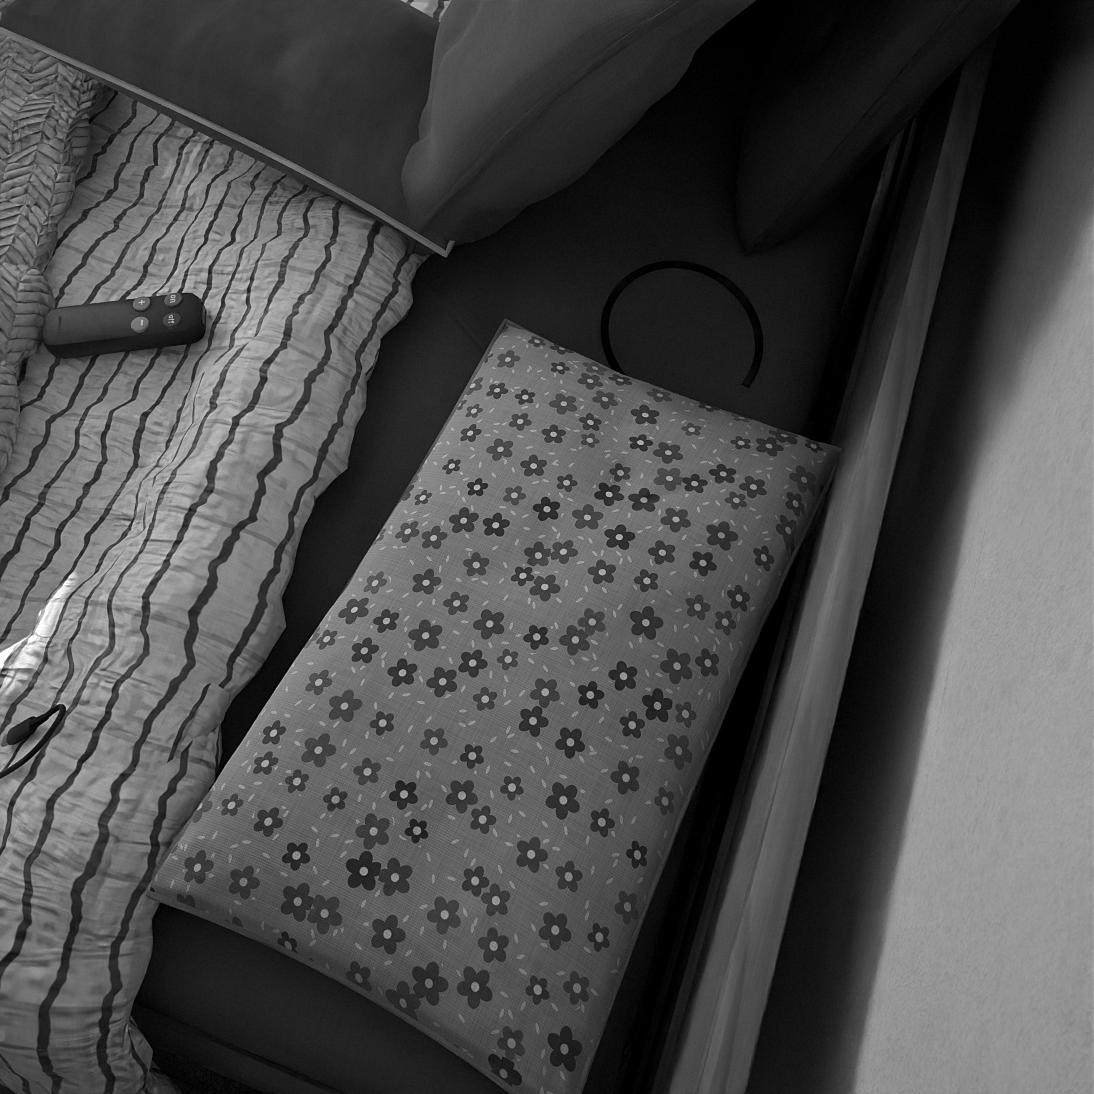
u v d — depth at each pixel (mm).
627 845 521
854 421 644
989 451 548
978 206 864
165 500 631
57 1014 518
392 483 715
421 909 505
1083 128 571
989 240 757
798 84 690
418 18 742
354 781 526
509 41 584
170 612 593
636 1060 736
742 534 593
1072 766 313
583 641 549
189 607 596
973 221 865
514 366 672
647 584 566
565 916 503
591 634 550
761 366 756
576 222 825
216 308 738
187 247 779
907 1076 369
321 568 684
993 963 325
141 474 690
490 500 601
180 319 712
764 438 642
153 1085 578
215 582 605
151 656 589
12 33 754
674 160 856
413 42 726
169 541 621
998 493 502
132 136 843
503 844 512
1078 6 703
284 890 516
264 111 705
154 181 825
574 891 507
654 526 586
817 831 688
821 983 541
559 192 841
